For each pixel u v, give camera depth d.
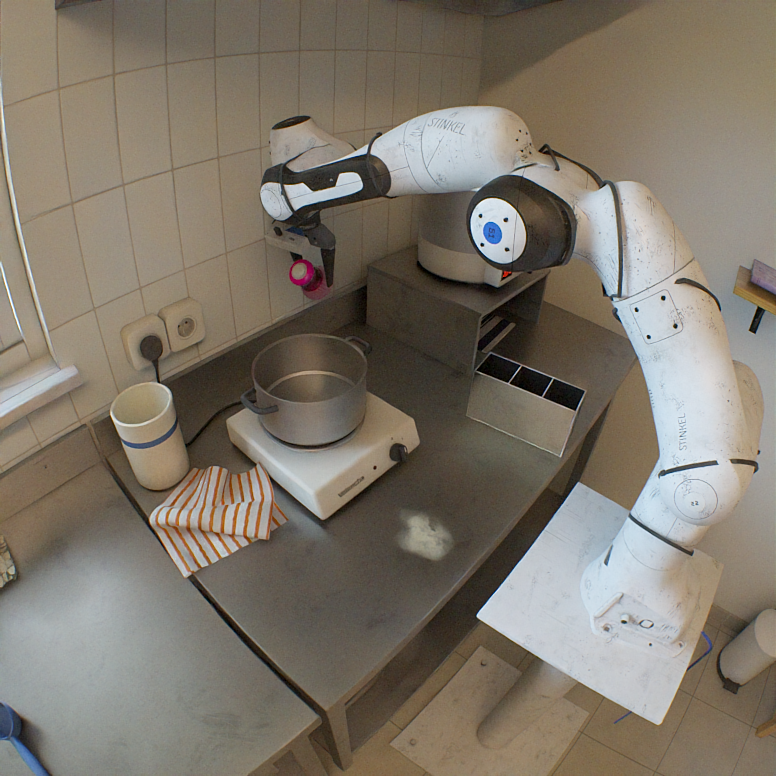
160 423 0.785
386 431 0.918
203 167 0.834
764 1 0.632
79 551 0.720
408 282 1.174
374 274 1.240
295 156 0.770
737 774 0.931
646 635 0.600
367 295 1.291
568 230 0.454
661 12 0.853
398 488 0.896
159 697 0.544
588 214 0.456
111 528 0.771
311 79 0.911
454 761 1.157
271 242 0.904
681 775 1.001
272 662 0.626
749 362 1.122
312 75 0.907
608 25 0.974
